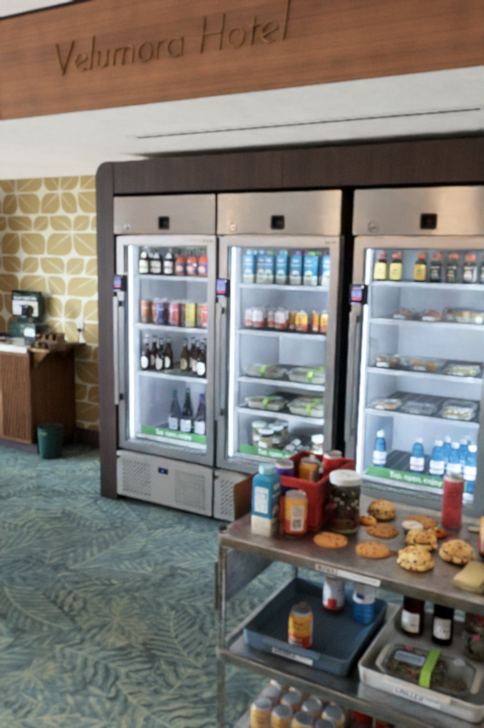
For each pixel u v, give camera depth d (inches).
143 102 108.67
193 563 146.22
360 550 69.76
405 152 131.83
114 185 168.33
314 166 141.53
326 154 139.88
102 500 182.02
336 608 82.86
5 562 145.05
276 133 136.15
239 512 79.43
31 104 120.65
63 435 231.32
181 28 103.40
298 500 72.06
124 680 105.99
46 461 214.54
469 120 119.57
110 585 135.95
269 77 97.28
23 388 216.30
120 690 103.57
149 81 107.57
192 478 168.09
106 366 177.43
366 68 90.20
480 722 64.73
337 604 82.79
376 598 83.91
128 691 103.37
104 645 115.28
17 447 226.60
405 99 104.43
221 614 74.45
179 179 158.57
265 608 81.34
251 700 101.82
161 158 160.30
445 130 129.49
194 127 131.26
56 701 100.77
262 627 80.07
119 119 124.66
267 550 69.98
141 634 118.79
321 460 85.25
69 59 115.01
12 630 119.28
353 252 148.60
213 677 107.16
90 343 227.34
